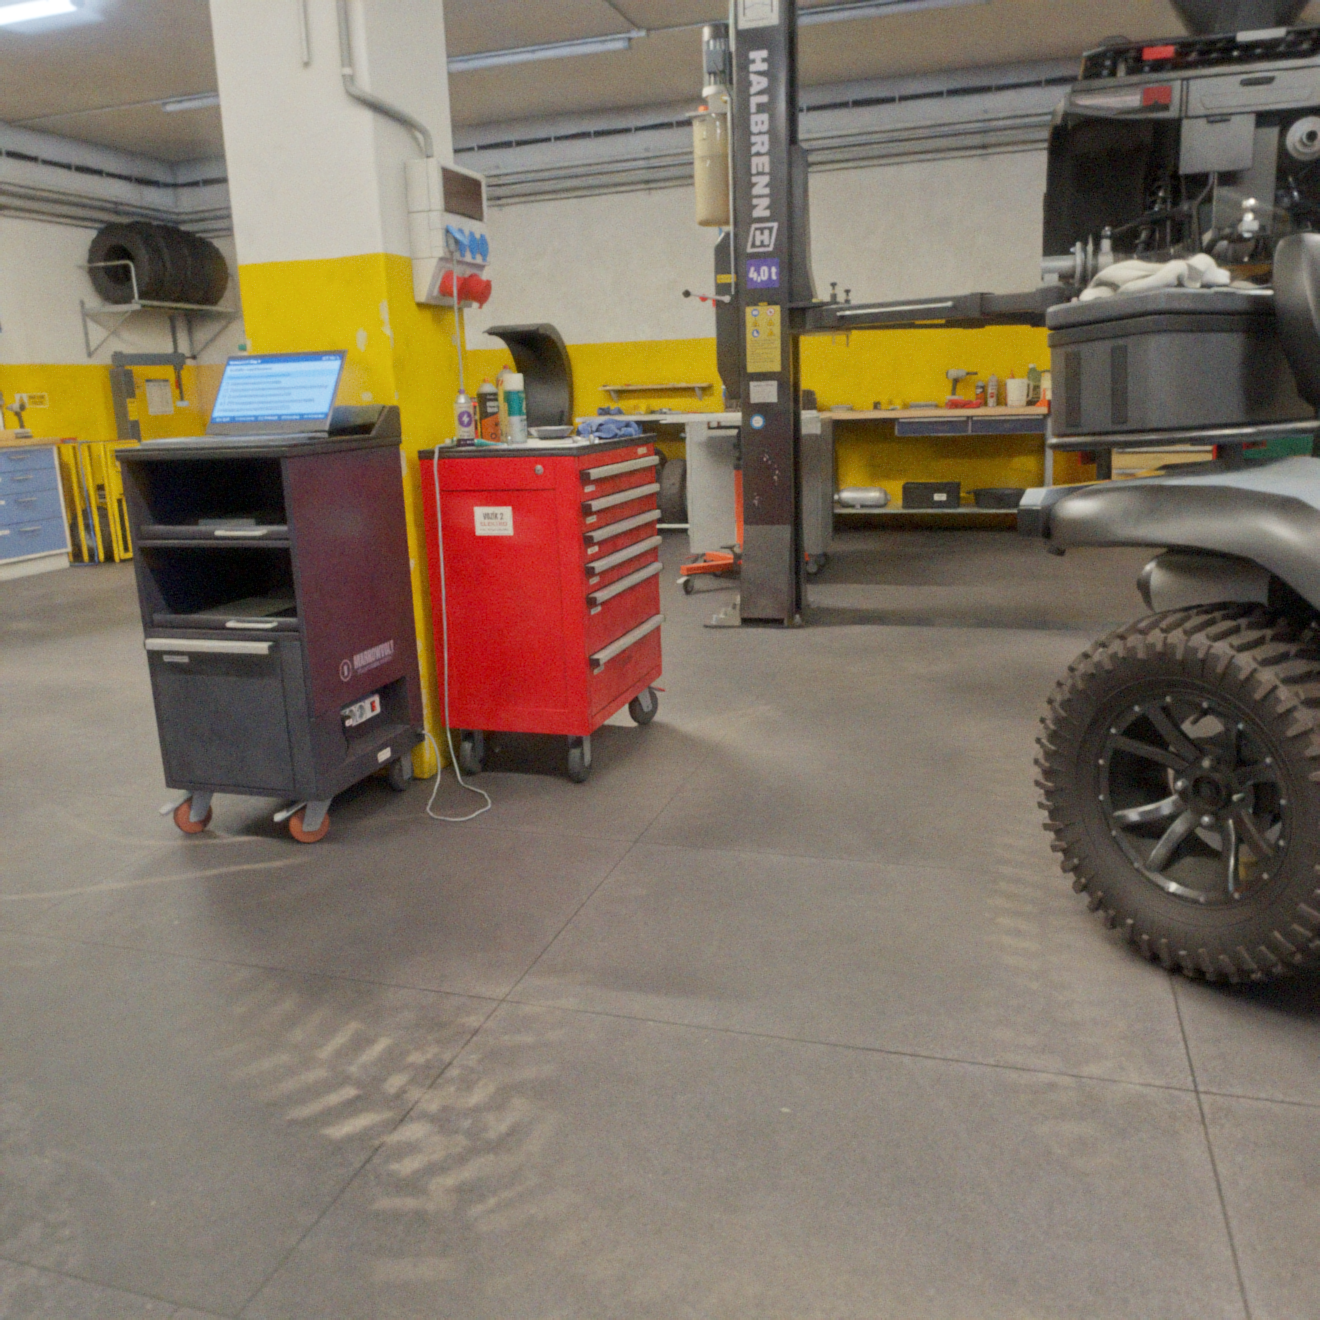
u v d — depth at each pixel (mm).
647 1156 1666
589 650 3168
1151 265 2265
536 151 8949
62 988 2211
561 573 3093
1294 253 2149
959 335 8339
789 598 5273
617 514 3349
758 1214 1539
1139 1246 1451
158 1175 1658
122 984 2219
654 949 2286
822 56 7508
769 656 4718
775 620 5354
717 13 6561
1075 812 2232
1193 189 4462
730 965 2211
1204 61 3841
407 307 3140
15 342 8436
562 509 3050
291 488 2637
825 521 6663
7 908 2579
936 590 6048
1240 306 2231
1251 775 1967
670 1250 1480
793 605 5351
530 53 7065
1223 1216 1496
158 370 9864
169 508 2904
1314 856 1820
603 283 9034
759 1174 1618
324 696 2793
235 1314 1397
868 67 7810
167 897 2610
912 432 8009
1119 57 3734
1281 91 3568
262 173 3056
